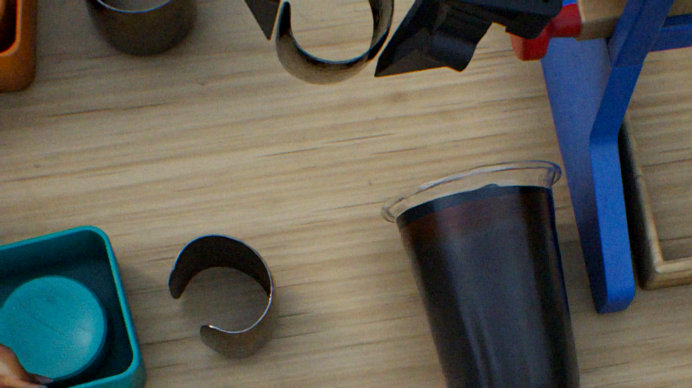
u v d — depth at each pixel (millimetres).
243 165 774
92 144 770
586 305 769
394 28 801
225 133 778
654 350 766
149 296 751
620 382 760
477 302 687
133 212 762
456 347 696
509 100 796
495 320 685
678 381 762
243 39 793
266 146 778
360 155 781
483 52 802
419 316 760
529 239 692
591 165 730
